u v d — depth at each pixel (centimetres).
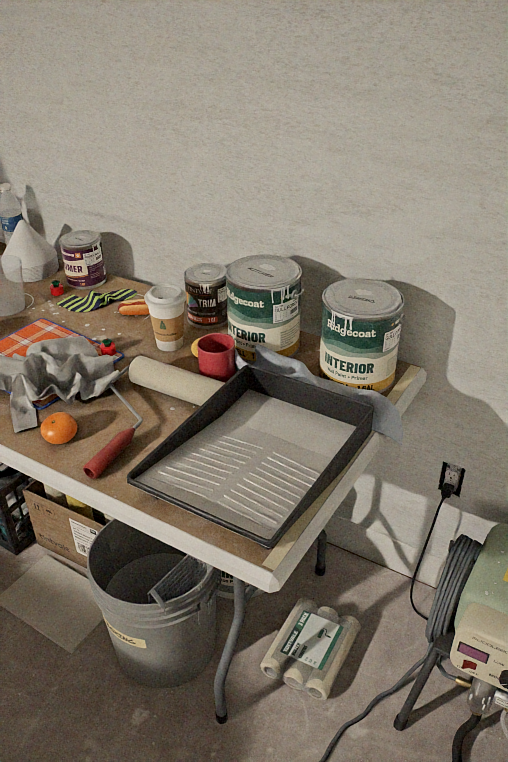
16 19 177.7
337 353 148.7
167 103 167.1
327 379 154.8
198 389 147.0
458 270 150.2
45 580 203.9
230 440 139.5
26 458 138.0
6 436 143.3
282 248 171.3
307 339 171.5
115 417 148.0
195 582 190.1
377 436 143.0
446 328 158.9
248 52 149.7
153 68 164.1
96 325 178.0
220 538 120.8
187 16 152.7
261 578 115.1
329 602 198.1
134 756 163.3
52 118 188.7
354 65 139.3
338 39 138.3
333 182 155.1
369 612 195.2
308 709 172.4
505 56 124.2
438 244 149.6
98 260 191.4
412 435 179.7
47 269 198.8
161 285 164.5
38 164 200.5
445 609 155.5
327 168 154.1
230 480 127.7
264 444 139.1
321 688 171.0
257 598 199.5
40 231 214.9
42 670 181.6
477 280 149.1
